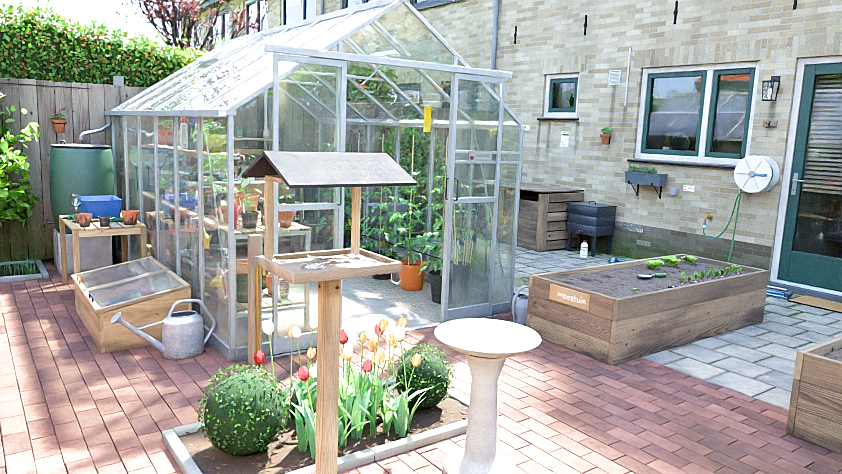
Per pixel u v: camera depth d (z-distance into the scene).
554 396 3.667
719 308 4.895
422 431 3.113
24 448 2.861
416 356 3.035
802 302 6.034
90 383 3.591
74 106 6.454
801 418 3.242
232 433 2.675
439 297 5.515
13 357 3.928
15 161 6.231
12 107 6.059
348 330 4.701
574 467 2.885
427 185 8.565
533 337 2.692
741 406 3.631
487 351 2.459
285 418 3.204
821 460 3.041
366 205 7.194
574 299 4.405
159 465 2.765
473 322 2.870
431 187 6.191
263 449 2.884
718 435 3.256
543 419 3.362
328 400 2.228
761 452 3.094
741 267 5.437
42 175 6.382
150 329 4.213
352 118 8.328
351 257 2.144
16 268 5.862
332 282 2.166
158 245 5.355
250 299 3.880
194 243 4.746
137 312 4.149
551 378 3.934
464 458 2.732
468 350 2.476
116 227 5.137
